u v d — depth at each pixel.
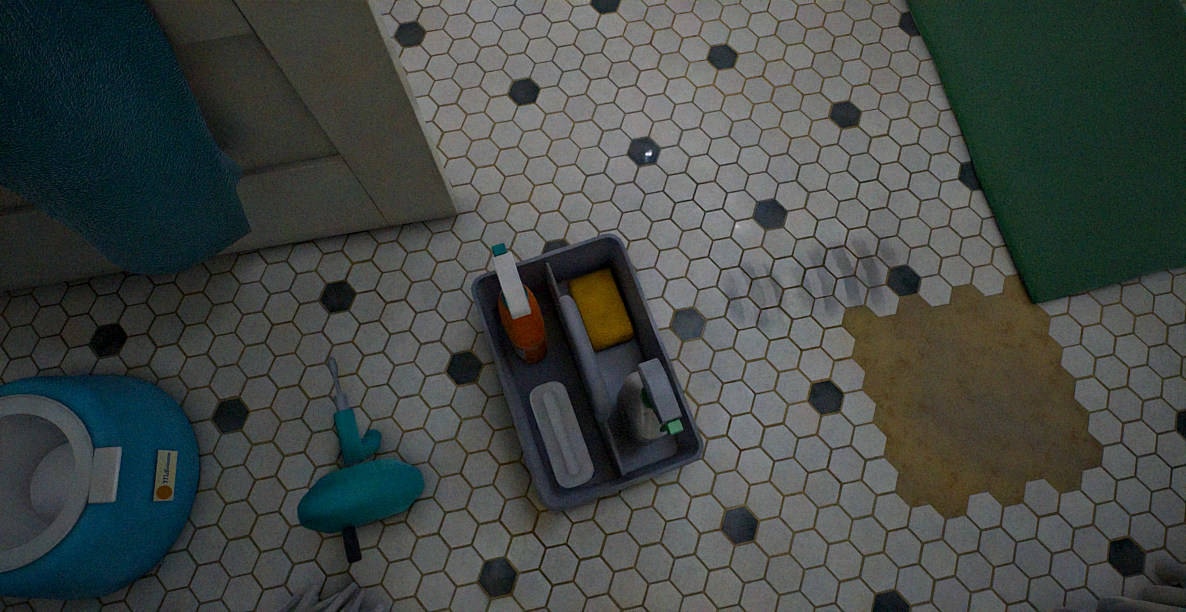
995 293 1.068
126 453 0.859
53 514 0.917
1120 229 1.092
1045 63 1.176
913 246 1.089
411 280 1.066
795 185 1.115
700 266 1.076
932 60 1.182
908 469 0.995
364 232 1.086
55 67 0.530
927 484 0.989
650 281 1.068
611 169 1.120
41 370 1.022
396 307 1.053
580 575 0.950
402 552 0.956
